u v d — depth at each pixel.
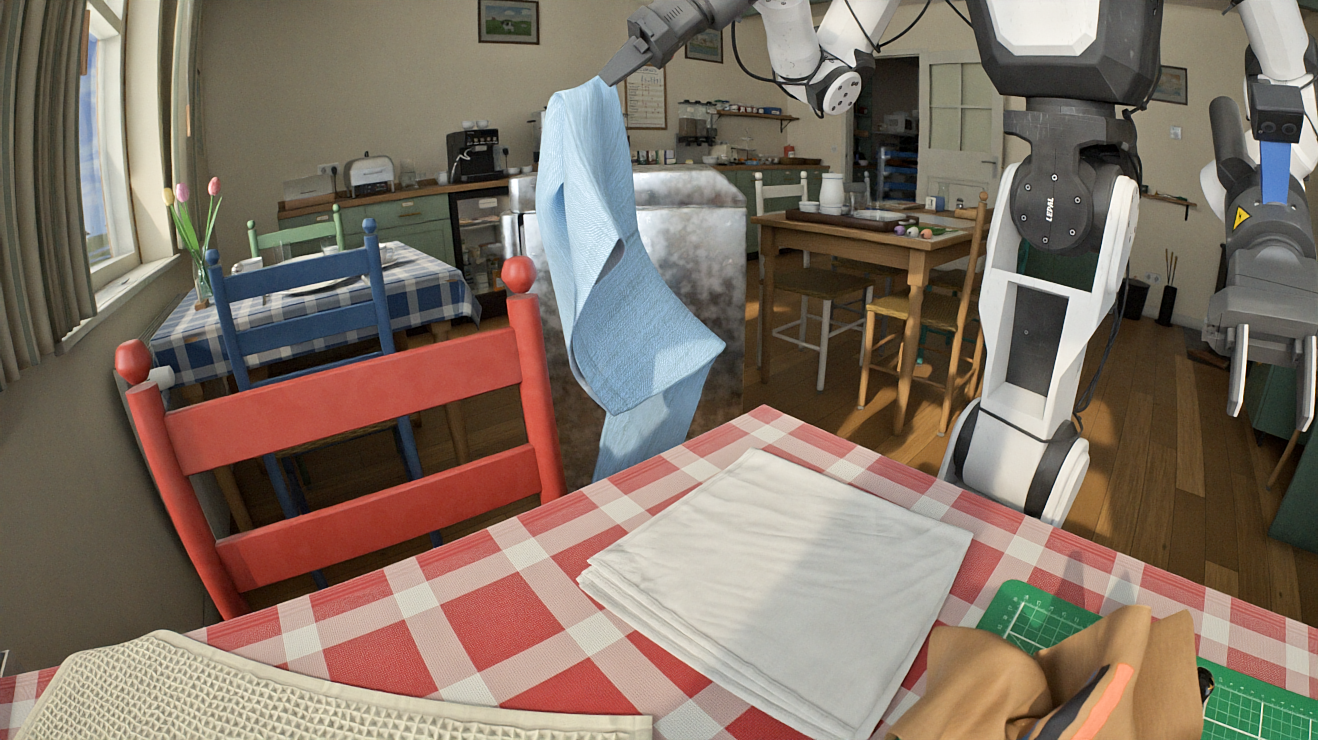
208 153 2.384
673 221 1.285
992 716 0.160
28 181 0.341
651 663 0.263
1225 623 0.190
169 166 1.485
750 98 5.203
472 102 3.465
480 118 3.538
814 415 2.086
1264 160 0.207
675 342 0.632
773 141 5.577
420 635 0.271
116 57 1.066
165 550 0.803
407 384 0.420
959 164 4.150
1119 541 1.160
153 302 1.165
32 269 0.369
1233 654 0.166
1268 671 0.138
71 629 0.334
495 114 3.603
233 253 2.650
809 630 0.275
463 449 1.455
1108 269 0.450
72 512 0.457
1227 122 0.259
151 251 1.406
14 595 0.238
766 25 0.618
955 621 0.269
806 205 2.022
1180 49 2.415
